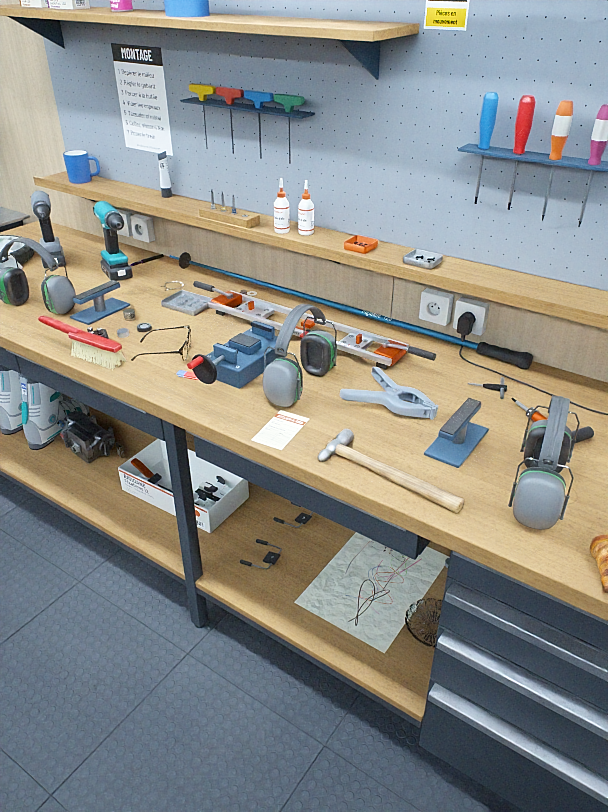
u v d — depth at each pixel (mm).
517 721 1431
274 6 1672
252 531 2167
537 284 1559
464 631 1396
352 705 1901
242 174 1971
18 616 2162
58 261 2244
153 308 1991
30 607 2191
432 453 1388
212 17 1652
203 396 1588
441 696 1506
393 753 1786
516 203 1550
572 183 1461
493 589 1292
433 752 1670
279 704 1903
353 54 1487
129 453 2513
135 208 2084
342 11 1579
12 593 2240
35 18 2045
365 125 1676
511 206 1559
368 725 1850
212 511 2128
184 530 1880
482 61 1453
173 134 2055
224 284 2137
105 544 2425
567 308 1439
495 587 1286
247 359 1632
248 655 2036
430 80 1534
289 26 1452
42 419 2478
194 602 2048
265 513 2237
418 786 1716
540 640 1235
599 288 1530
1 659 2031
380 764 1762
